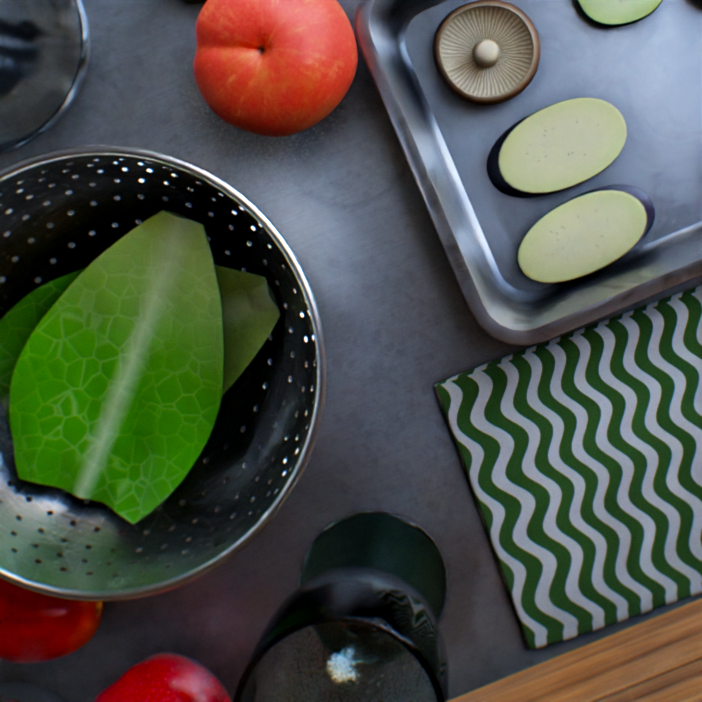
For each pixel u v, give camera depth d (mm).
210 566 533
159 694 567
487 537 626
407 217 632
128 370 589
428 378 629
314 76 566
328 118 635
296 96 566
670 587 620
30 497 586
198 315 584
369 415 629
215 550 546
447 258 631
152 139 635
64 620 581
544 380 625
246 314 597
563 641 623
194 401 587
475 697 196
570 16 631
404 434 628
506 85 615
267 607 625
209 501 590
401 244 632
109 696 570
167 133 635
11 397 575
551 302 613
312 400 569
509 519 623
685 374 624
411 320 630
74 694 625
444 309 630
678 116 629
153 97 636
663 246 623
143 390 588
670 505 621
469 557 625
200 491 596
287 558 626
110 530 584
